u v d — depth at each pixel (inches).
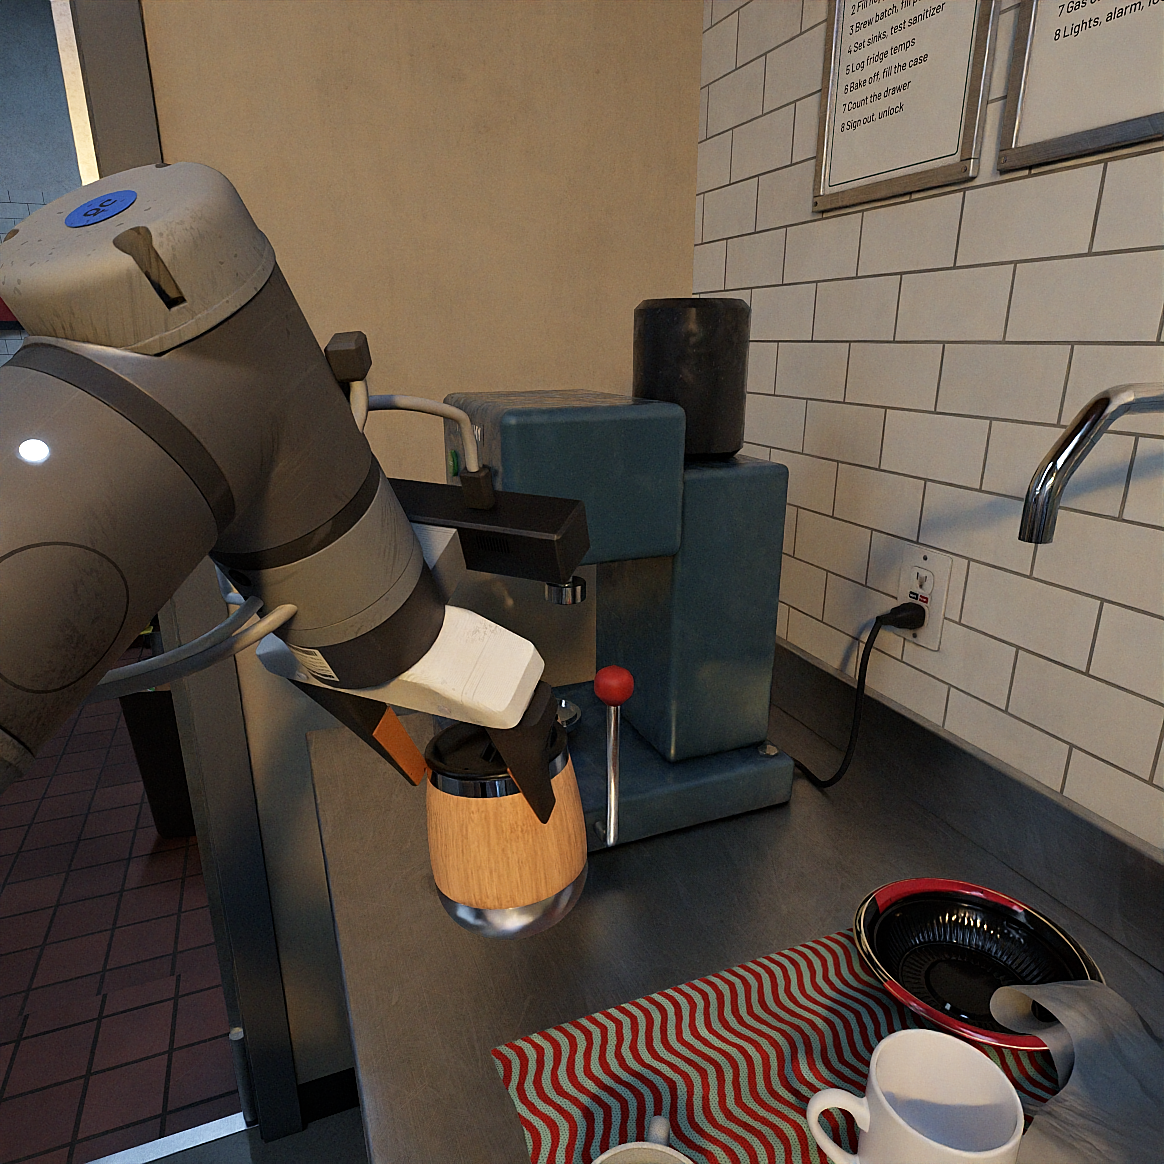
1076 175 27.47
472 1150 21.14
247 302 7.67
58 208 7.73
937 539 35.07
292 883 52.92
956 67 31.12
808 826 35.10
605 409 28.80
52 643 6.41
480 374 48.03
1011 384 30.76
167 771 89.01
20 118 156.13
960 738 34.71
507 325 47.80
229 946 52.45
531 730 12.33
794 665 44.39
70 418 6.72
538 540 12.64
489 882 16.09
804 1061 23.66
